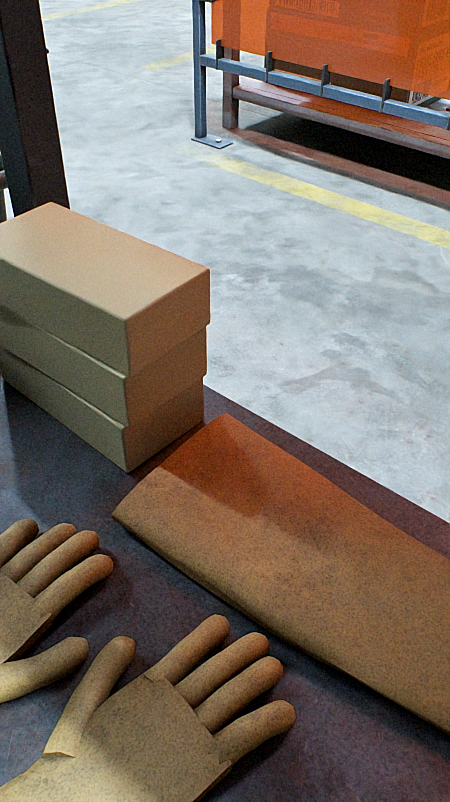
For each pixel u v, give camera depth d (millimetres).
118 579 608
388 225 1566
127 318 580
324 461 721
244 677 510
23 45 687
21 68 696
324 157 1868
